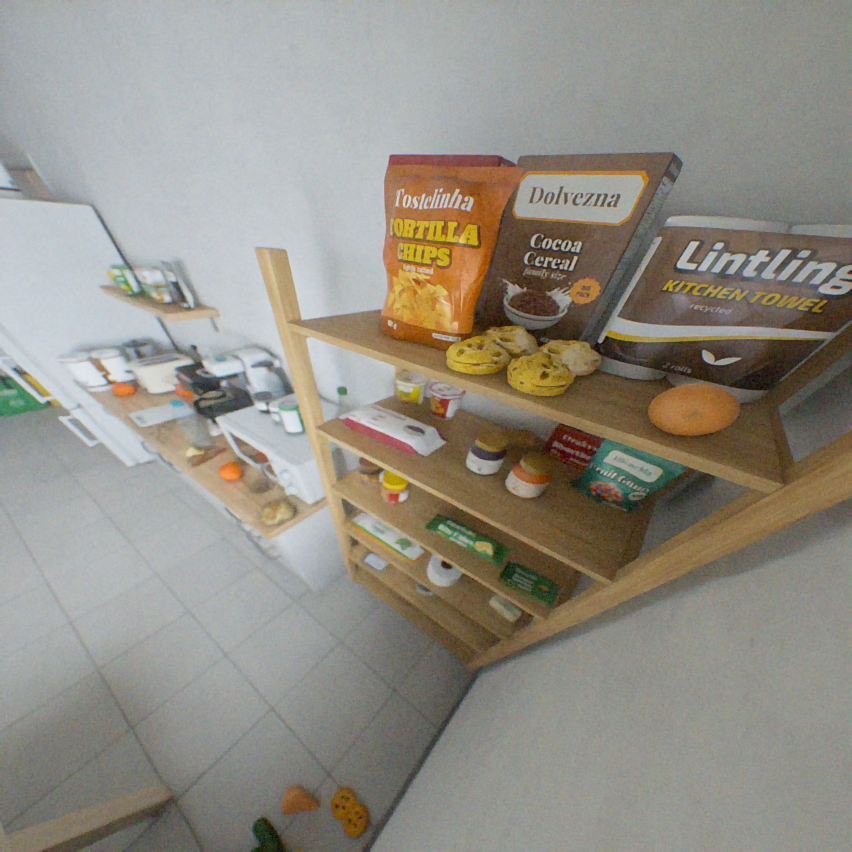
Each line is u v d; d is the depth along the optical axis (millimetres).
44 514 1863
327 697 1265
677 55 365
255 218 920
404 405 865
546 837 332
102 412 1903
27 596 1482
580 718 428
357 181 676
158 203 1159
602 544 527
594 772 335
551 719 498
